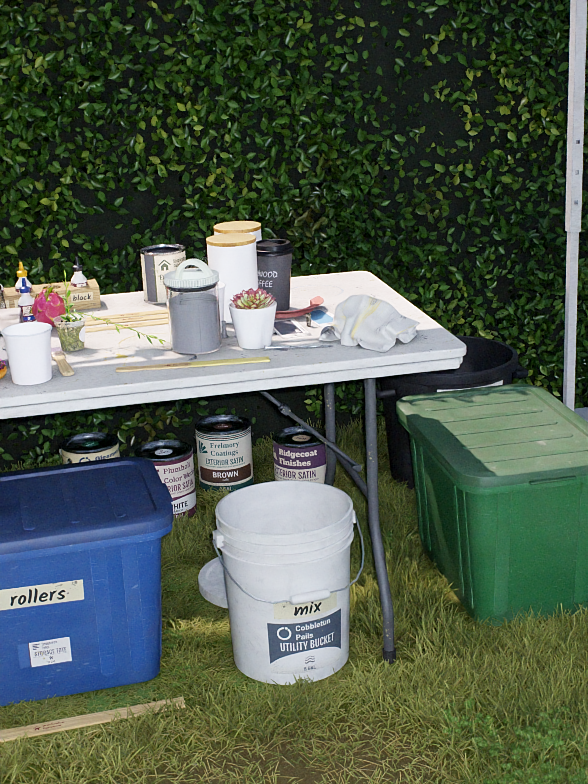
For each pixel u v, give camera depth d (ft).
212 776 8.118
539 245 13.557
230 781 8.033
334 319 8.888
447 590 10.417
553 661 9.078
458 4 12.703
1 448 13.058
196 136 12.513
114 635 9.053
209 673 9.231
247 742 8.481
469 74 12.912
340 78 12.711
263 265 9.425
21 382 8.091
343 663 9.341
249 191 12.794
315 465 12.024
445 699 8.726
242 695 8.896
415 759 8.148
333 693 9.001
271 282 9.461
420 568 10.603
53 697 8.981
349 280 10.433
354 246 13.158
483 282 13.704
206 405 13.434
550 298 13.941
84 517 8.884
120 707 8.953
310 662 9.095
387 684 8.943
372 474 9.234
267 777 8.102
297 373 8.246
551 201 13.602
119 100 12.303
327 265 13.177
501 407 10.696
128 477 9.563
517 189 13.477
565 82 13.240
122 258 12.639
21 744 8.574
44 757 8.289
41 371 8.088
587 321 14.023
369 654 9.428
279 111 12.535
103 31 11.947
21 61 11.847
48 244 12.566
